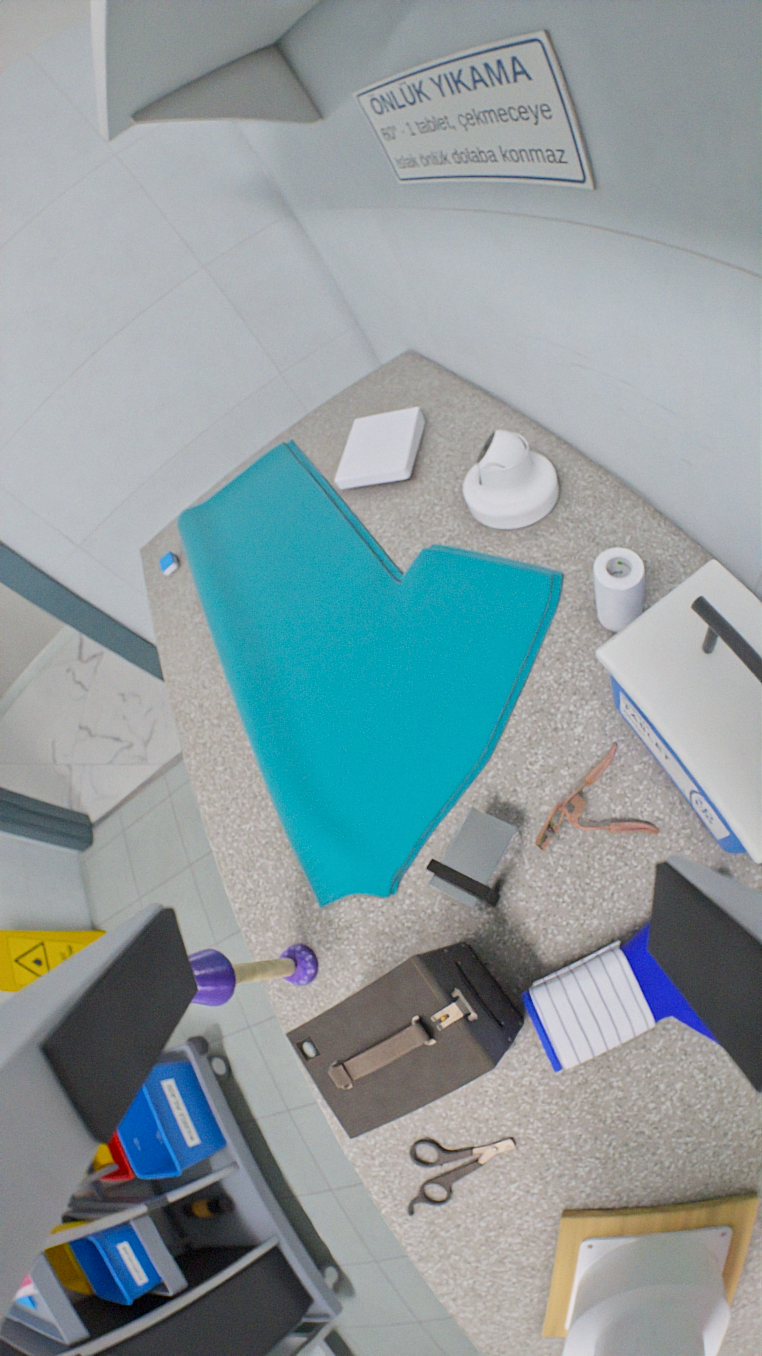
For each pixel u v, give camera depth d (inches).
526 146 8.55
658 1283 5.58
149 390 32.58
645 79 4.18
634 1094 11.18
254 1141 44.81
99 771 79.69
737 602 12.42
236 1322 20.13
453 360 26.45
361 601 22.39
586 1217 9.23
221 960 12.83
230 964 12.93
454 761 17.85
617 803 15.35
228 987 12.43
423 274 20.65
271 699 21.90
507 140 8.78
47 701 96.56
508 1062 13.22
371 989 11.60
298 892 18.57
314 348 36.12
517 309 16.94
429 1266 10.15
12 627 91.20
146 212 21.53
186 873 64.07
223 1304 21.47
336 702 20.80
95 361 28.53
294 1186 40.58
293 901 18.49
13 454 30.14
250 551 27.10
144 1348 12.47
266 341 33.89
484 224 13.65
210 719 23.86
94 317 25.90
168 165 19.29
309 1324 29.00
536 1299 8.17
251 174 22.25
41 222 18.27
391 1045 10.50
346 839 18.11
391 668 20.38
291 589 24.48
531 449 22.63
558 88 5.82
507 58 5.65
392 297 26.04
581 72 5.00
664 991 11.14
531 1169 11.14
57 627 97.89
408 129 10.95
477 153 10.14
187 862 64.71
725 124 3.98
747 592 12.38
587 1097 11.73
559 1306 7.44
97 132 14.89
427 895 16.67
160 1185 40.05
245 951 56.15
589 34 3.73
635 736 15.92
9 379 25.71
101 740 82.54
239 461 41.48
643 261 9.58
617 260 10.36
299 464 28.90
